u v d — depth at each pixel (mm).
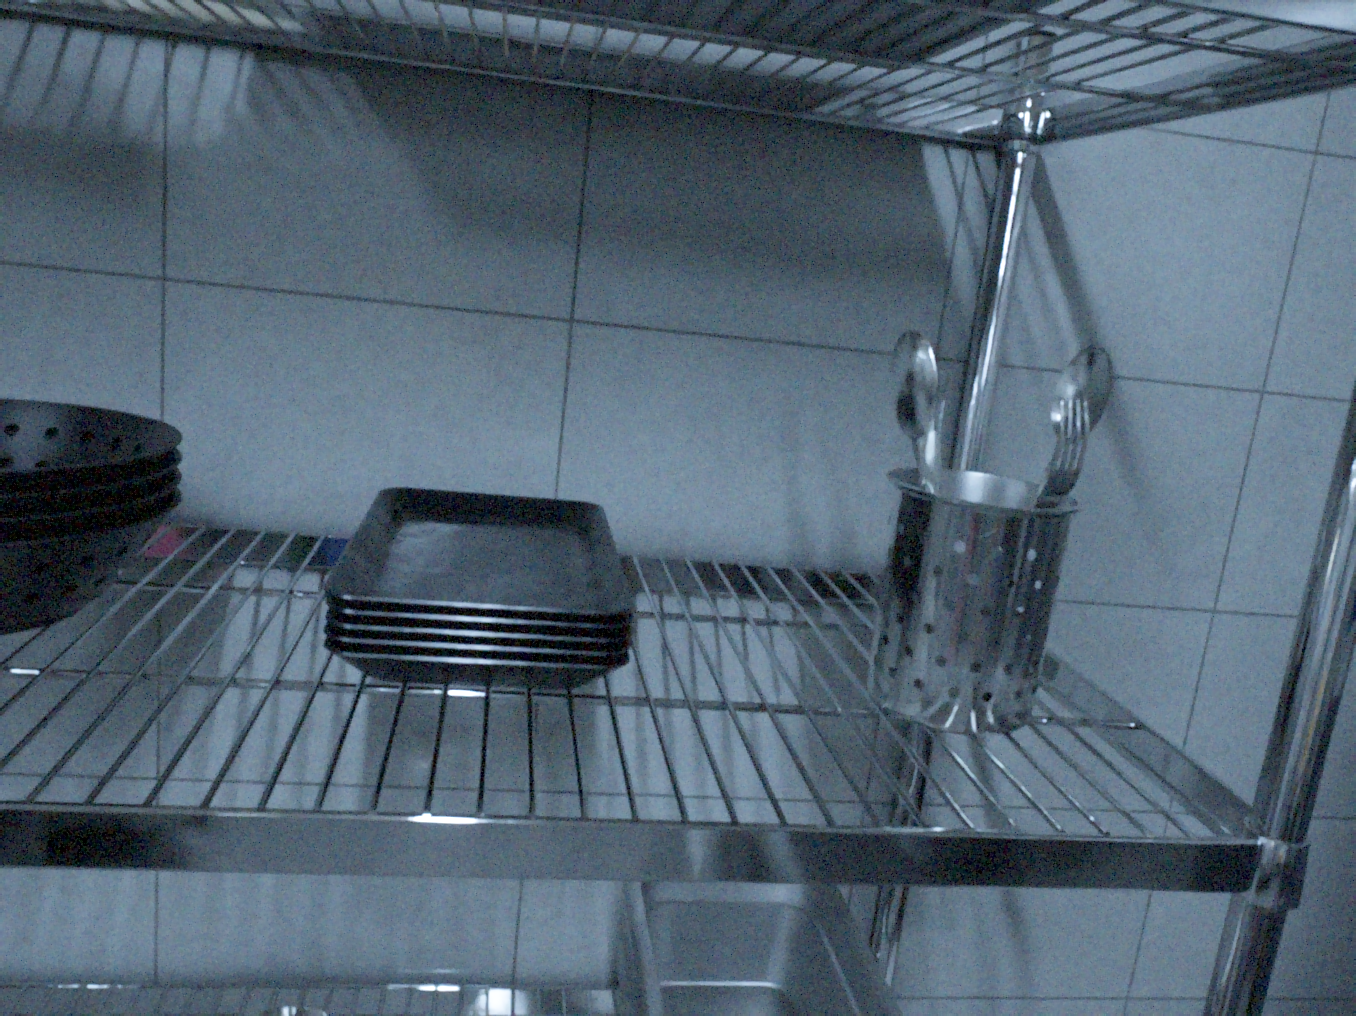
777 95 832
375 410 855
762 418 900
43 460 699
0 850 435
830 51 695
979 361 888
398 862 460
